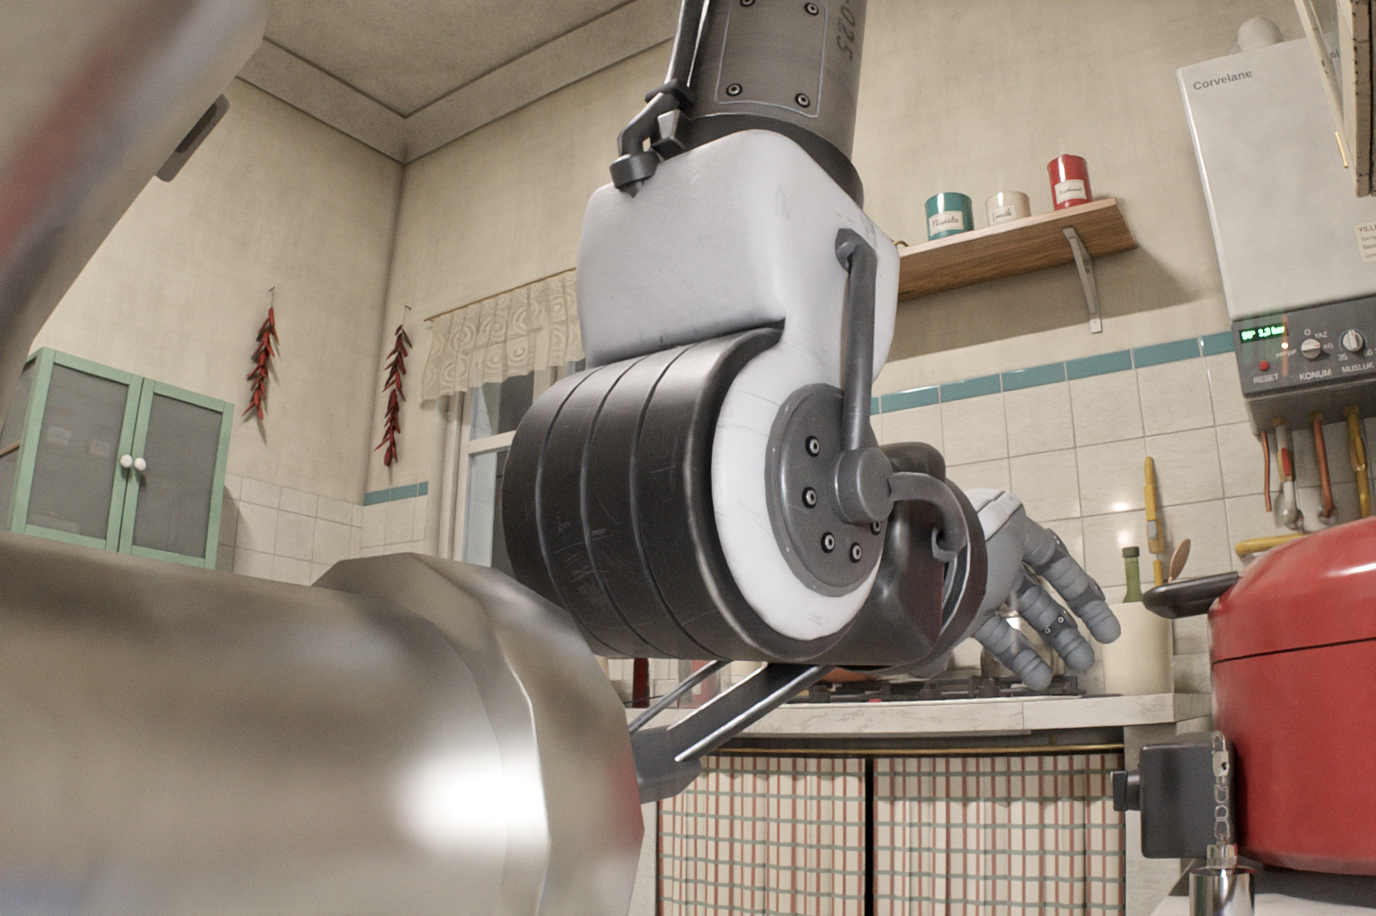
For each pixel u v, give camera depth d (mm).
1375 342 1426
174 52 90
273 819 86
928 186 2356
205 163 2985
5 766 66
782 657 202
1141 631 1464
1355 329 1451
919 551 244
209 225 2980
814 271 220
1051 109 2200
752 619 195
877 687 1760
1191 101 1703
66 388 2252
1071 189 1971
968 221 2125
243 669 92
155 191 2819
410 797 100
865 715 1495
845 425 205
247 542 2957
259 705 91
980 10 2374
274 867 85
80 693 75
